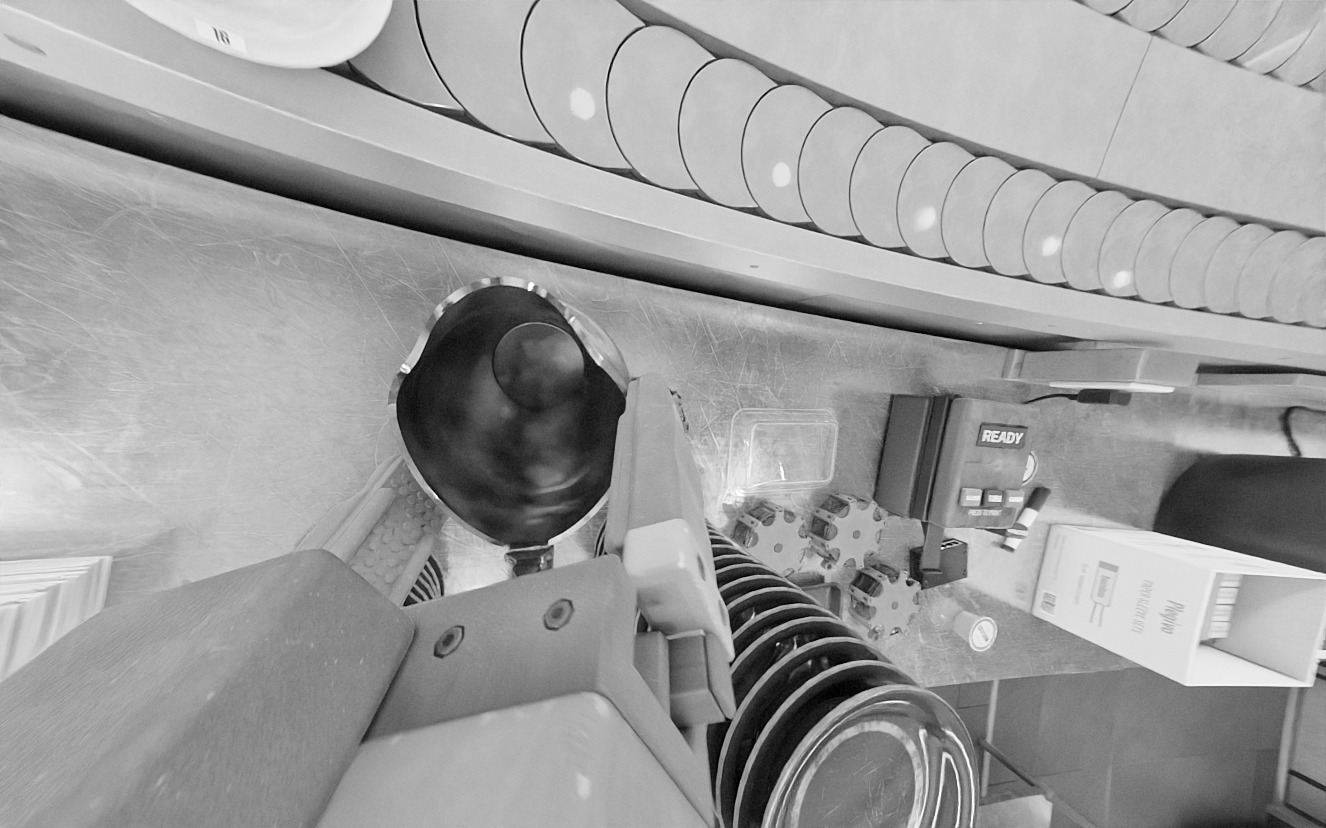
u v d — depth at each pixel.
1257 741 3.305
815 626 0.299
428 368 0.166
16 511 0.389
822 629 0.303
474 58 0.305
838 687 0.272
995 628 0.823
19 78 0.342
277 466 0.432
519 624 0.064
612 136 0.342
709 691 0.074
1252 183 0.610
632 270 0.557
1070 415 0.857
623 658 0.060
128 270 0.385
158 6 0.238
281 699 0.051
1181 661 0.758
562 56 0.323
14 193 0.366
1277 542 0.924
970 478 0.616
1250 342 0.672
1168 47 0.524
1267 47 0.576
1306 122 0.616
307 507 0.445
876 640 0.736
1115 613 0.813
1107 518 0.941
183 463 0.411
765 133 0.386
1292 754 3.381
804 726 0.254
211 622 0.052
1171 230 0.590
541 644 0.060
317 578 0.057
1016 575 0.877
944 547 0.779
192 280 0.396
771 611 0.310
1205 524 0.989
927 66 0.428
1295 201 0.641
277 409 0.426
